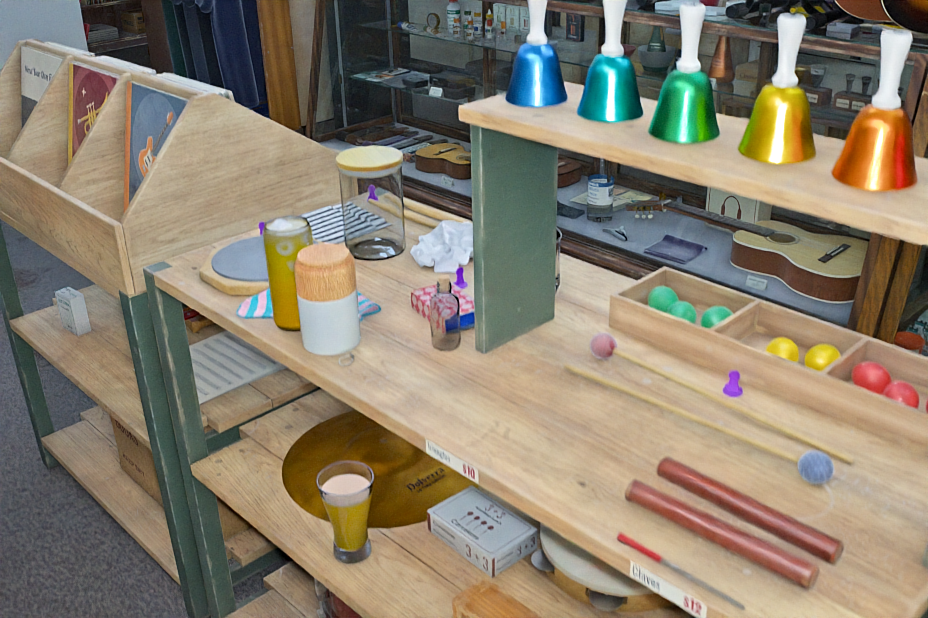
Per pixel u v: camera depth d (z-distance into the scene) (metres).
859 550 0.899
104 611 2.008
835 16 2.573
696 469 1.021
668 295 1.304
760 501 0.969
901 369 1.143
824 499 0.968
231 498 1.592
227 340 2.143
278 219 1.299
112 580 2.092
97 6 7.155
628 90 1.028
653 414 1.118
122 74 1.774
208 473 1.655
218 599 1.827
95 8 7.530
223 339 2.148
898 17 2.270
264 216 1.773
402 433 1.123
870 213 0.786
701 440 1.068
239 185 1.714
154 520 2.120
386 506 1.544
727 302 1.300
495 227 1.190
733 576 0.874
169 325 1.563
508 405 1.144
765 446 1.023
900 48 0.793
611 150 0.966
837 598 0.844
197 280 1.487
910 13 2.261
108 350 2.123
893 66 0.803
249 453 1.706
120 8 7.672
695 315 1.271
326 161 1.833
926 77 2.274
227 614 1.856
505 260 1.224
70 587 2.074
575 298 1.395
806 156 0.899
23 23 4.144
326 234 1.628
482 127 1.119
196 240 1.687
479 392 1.172
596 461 1.039
